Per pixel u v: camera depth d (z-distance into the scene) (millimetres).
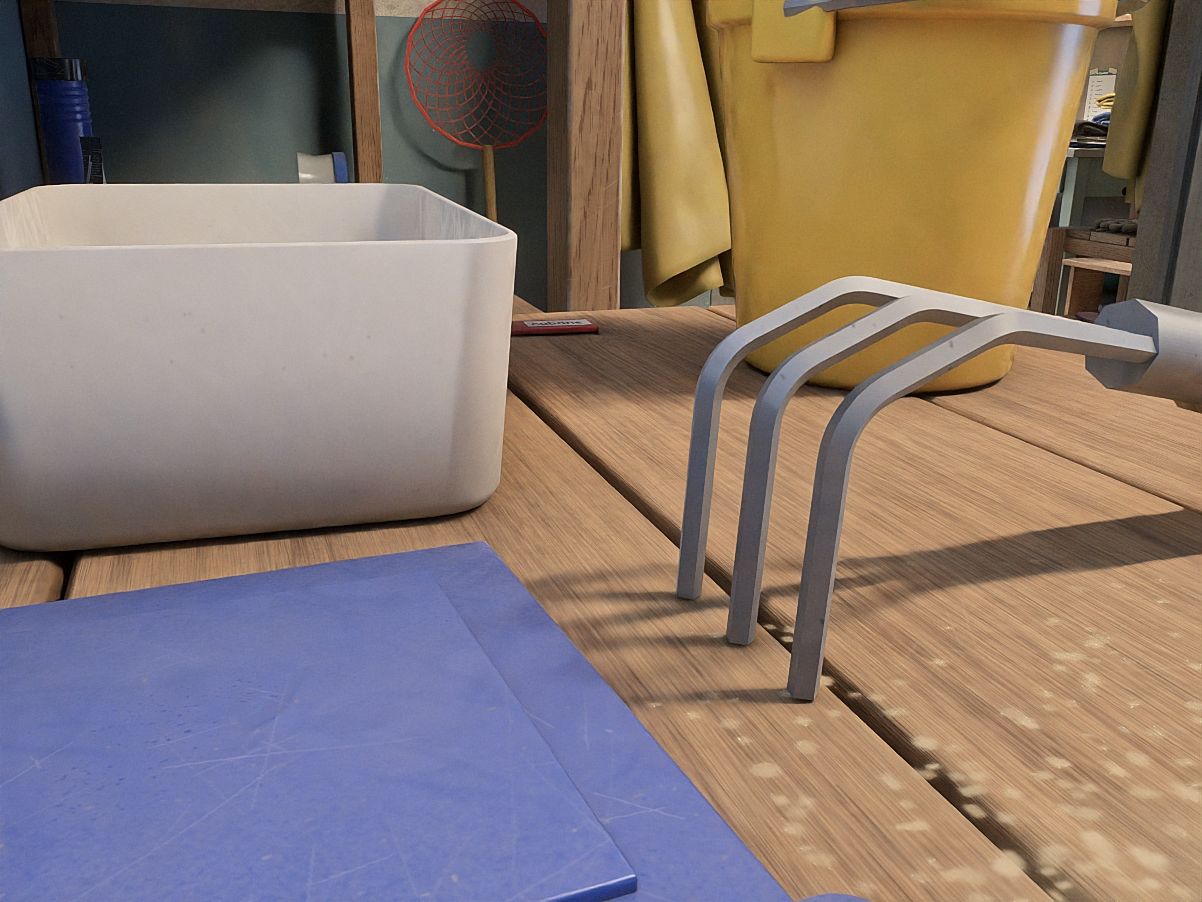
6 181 1139
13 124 1215
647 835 160
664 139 1417
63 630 214
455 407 283
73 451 259
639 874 152
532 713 192
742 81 425
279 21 1505
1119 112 2378
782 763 190
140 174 1503
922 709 207
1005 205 408
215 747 176
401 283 267
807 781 185
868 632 237
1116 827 174
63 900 142
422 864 150
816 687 209
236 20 1488
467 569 250
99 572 262
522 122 1652
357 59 1468
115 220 423
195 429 265
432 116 1607
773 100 412
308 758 173
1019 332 205
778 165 419
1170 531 297
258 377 265
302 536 285
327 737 179
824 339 218
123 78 1464
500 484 326
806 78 399
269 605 225
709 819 164
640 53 1424
